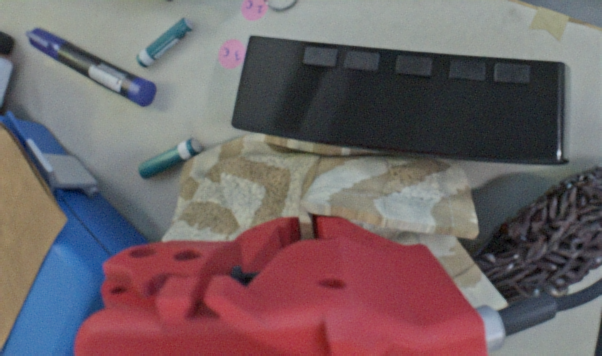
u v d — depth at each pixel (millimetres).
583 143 190
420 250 75
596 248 134
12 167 136
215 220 146
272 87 148
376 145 138
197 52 222
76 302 114
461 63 146
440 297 56
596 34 211
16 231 123
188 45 224
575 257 135
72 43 221
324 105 145
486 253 139
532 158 132
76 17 238
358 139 139
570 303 73
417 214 122
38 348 102
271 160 164
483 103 141
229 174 153
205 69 218
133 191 190
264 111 145
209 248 62
